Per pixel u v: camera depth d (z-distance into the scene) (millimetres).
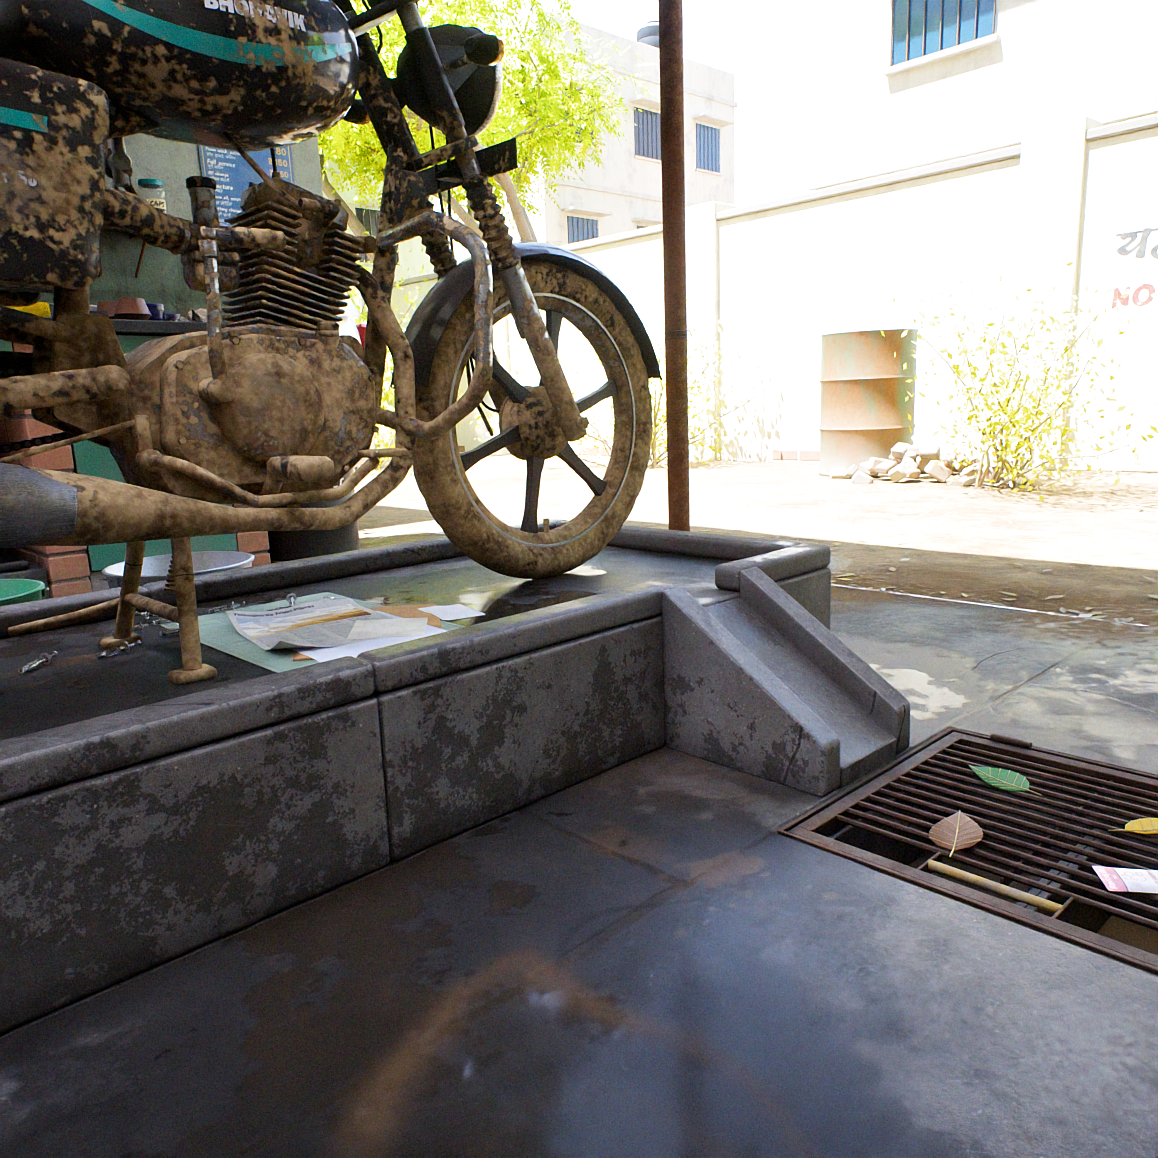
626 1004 878
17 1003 882
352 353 1353
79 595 1591
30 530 1018
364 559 1928
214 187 1295
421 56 1407
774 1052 808
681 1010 866
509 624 1262
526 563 1740
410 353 1450
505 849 1187
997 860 1123
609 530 1885
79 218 1087
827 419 5803
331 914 1054
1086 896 1282
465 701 1210
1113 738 1474
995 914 1009
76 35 1102
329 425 1339
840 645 1509
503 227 1532
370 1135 736
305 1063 819
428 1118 750
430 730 1176
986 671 1834
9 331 1200
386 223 1486
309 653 1306
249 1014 888
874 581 2708
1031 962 920
